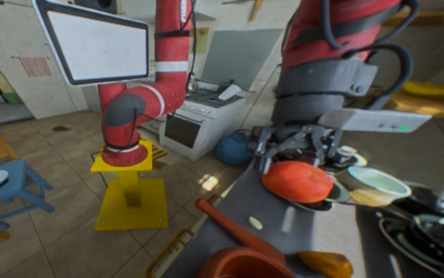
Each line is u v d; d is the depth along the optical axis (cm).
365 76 18.7
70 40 26.7
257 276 17.7
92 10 26.6
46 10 22.5
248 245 22.7
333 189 27.4
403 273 22.4
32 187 116.2
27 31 164.3
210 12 109.4
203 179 133.4
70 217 97.4
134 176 73.7
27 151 154.8
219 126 128.4
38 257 78.2
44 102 216.7
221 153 146.8
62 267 75.1
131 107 36.4
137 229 93.1
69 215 98.5
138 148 59.9
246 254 15.9
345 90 18.0
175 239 32.3
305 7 15.5
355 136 94.3
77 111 258.4
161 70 43.7
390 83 82.9
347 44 16.0
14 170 81.3
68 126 208.1
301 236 26.3
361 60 17.2
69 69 29.1
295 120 20.5
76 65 29.6
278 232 26.7
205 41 129.3
